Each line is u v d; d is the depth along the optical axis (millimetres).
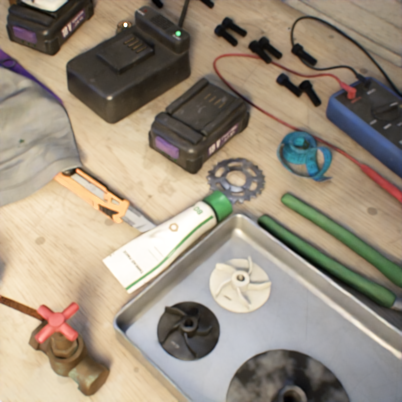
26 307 648
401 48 874
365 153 786
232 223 693
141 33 852
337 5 914
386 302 643
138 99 812
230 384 585
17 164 763
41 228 710
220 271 668
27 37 875
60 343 557
